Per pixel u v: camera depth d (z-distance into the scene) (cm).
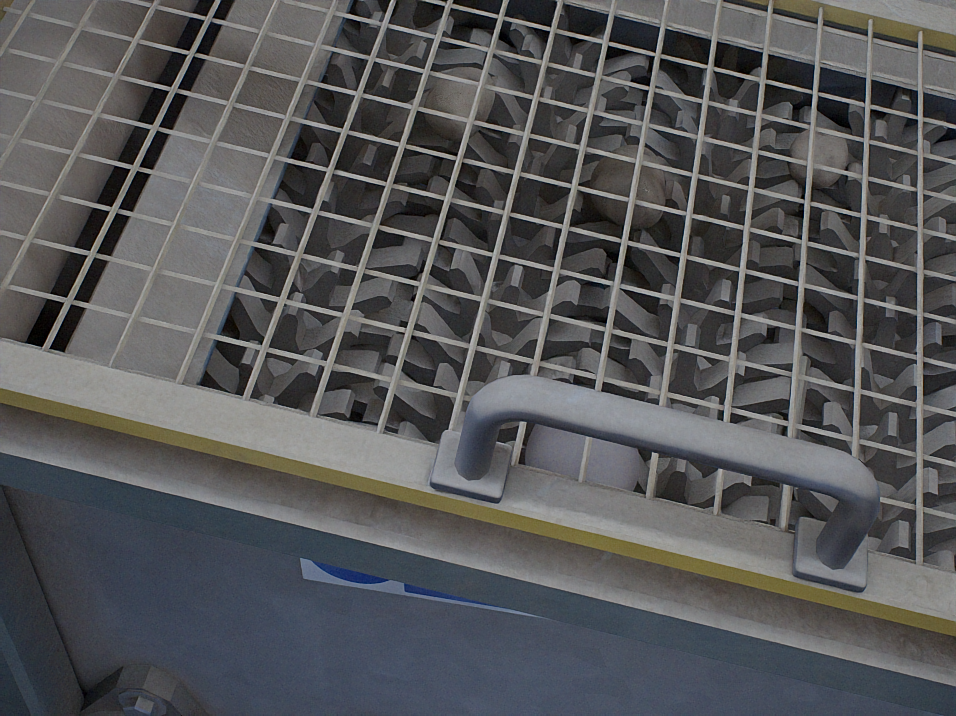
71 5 93.3
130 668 77.3
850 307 105.1
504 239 99.9
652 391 59.2
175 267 89.0
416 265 100.3
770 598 57.6
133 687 76.4
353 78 108.6
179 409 54.6
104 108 90.7
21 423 57.7
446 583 58.2
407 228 104.8
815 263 108.8
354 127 104.1
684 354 95.0
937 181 112.7
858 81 119.2
